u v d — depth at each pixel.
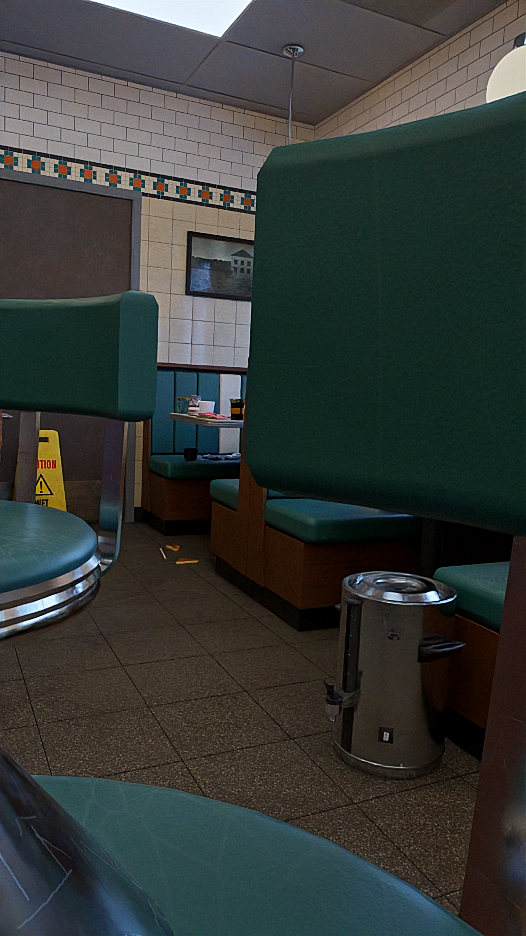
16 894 0.127
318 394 0.239
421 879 1.321
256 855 0.211
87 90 4.077
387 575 1.810
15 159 3.960
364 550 2.675
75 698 1.999
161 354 4.477
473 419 0.203
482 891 0.245
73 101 4.052
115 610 2.781
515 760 0.235
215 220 4.514
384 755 1.653
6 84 3.891
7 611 0.533
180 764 1.679
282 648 2.460
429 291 0.211
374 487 0.231
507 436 0.195
